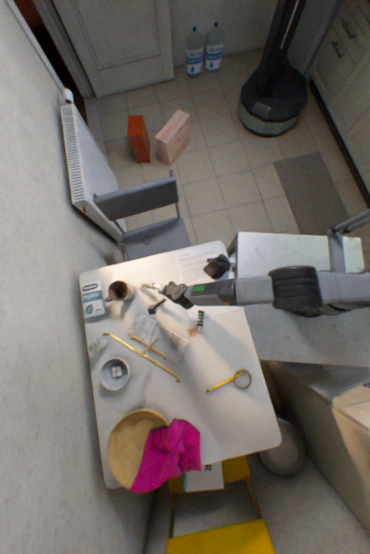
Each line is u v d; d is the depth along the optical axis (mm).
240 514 867
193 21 1695
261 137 1786
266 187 1679
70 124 994
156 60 1764
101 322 755
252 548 619
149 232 1109
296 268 319
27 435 452
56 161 883
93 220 1056
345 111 1537
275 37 1230
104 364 680
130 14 1458
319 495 866
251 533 654
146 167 1757
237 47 1949
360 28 1310
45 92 937
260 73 1492
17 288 520
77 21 1420
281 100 1547
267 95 1548
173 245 1088
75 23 1426
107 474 651
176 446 599
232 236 1596
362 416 632
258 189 1679
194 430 663
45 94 932
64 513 498
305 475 968
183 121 1528
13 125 658
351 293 376
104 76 1774
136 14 1466
